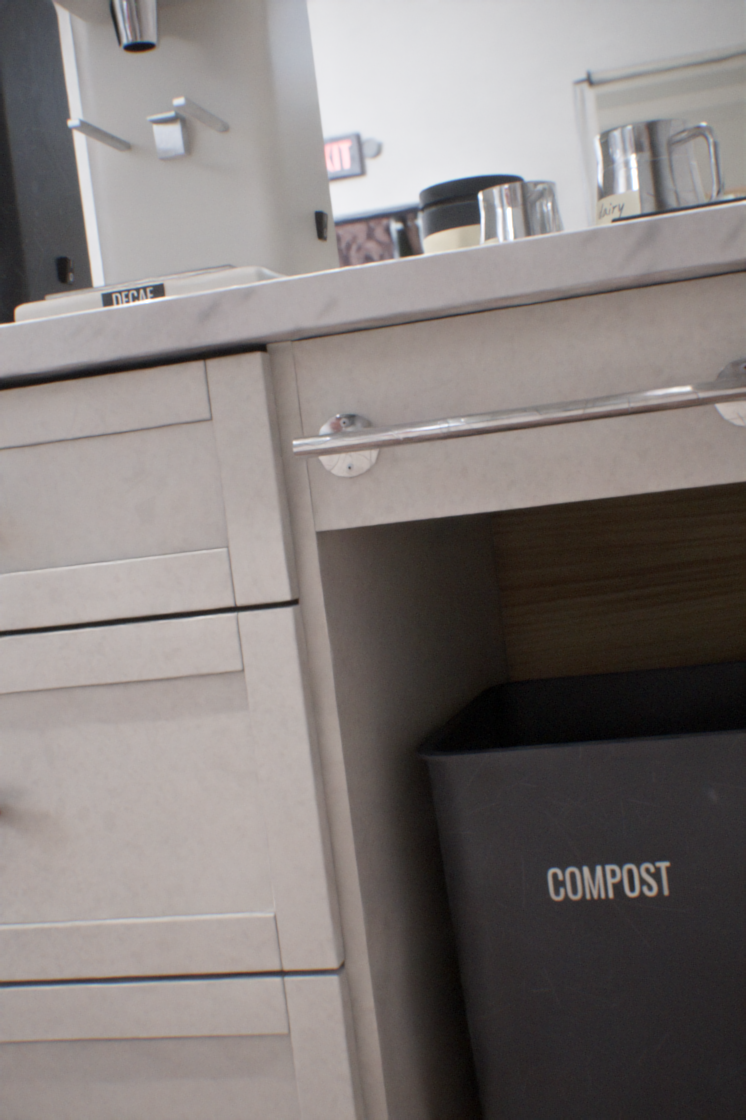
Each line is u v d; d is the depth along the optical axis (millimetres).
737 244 879
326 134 7238
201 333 968
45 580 1034
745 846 1007
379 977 1035
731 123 6733
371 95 7169
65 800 1048
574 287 907
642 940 1030
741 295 923
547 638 1632
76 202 1377
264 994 1014
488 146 7044
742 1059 1021
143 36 1138
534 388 959
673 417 938
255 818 1013
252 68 1186
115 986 1042
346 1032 1002
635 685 1350
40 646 1039
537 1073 1058
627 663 1612
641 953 1031
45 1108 1069
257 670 999
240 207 1194
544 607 1631
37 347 997
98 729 1038
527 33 6963
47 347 996
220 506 1004
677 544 1590
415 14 7089
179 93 1200
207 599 1005
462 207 1345
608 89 6872
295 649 991
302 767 996
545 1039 1054
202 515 1008
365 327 979
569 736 1367
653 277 903
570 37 6914
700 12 6761
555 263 907
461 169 7084
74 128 1129
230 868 1020
